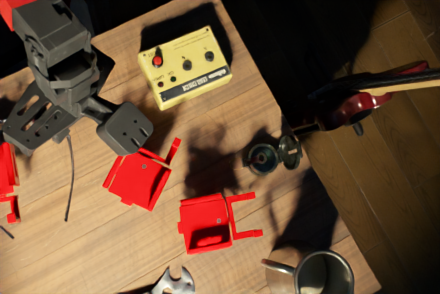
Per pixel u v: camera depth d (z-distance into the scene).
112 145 0.556
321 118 1.171
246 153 0.858
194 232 0.756
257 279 0.835
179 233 0.761
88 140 0.827
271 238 0.847
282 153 0.844
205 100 0.864
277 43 1.712
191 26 0.879
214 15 0.887
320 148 1.682
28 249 0.791
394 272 1.659
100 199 0.817
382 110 1.732
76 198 0.812
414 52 1.778
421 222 1.695
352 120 1.305
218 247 0.733
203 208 0.763
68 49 0.491
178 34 0.873
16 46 1.338
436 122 1.753
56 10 0.482
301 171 0.871
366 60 1.749
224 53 0.881
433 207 1.709
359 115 1.309
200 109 0.861
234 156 0.858
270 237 0.847
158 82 0.809
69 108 0.566
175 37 0.872
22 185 0.803
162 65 0.814
